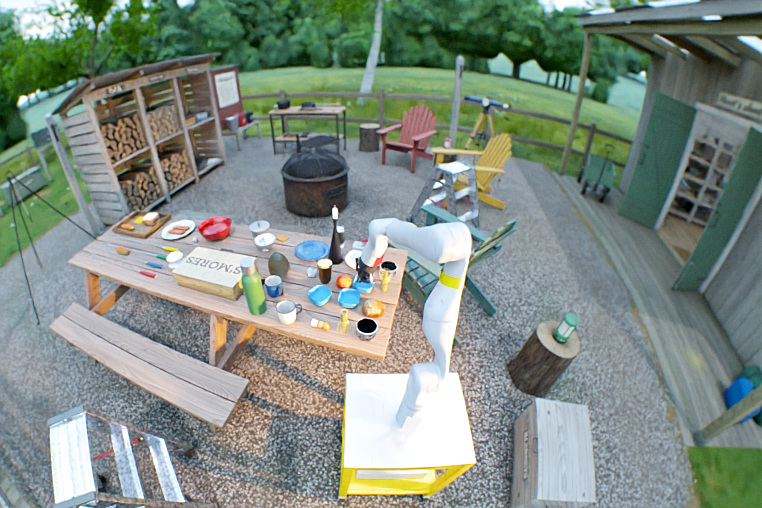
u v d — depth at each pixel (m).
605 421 1.319
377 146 5.302
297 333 1.325
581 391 1.539
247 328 1.827
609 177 3.211
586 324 1.952
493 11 24.316
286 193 3.620
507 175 4.339
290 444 1.626
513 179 4.211
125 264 1.865
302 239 1.889
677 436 0.986
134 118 3.432
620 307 1.999
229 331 2.345
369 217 3.499
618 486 0.974
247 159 5.554
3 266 3.554
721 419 0.711
